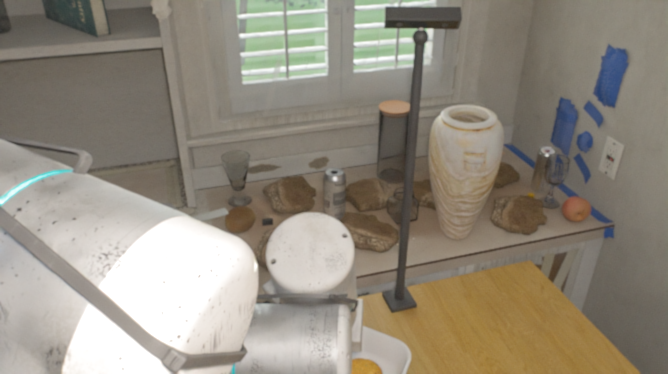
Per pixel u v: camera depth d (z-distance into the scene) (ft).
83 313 0.653
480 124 4.586
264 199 5.899
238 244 0.783
